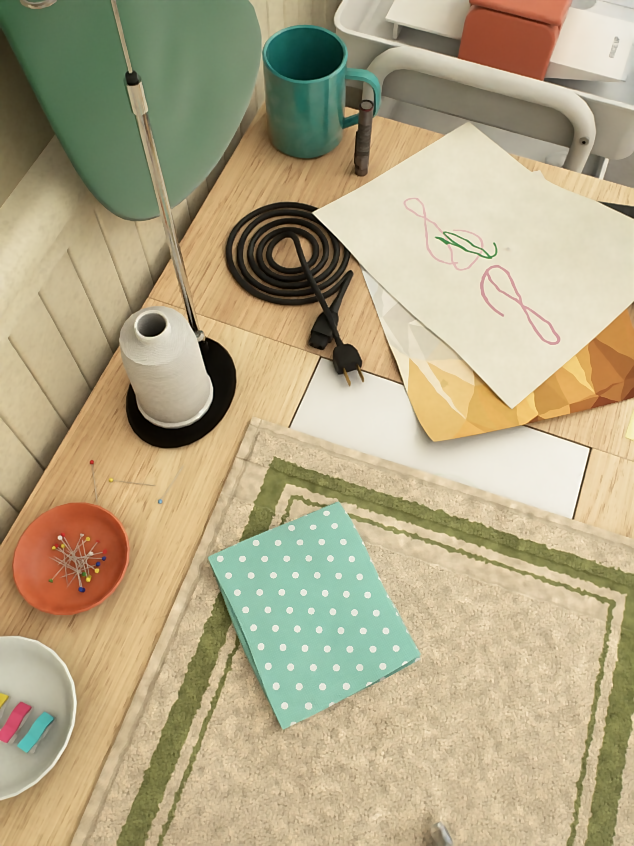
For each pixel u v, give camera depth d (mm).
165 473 641
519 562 606
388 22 938
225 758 541
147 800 529
